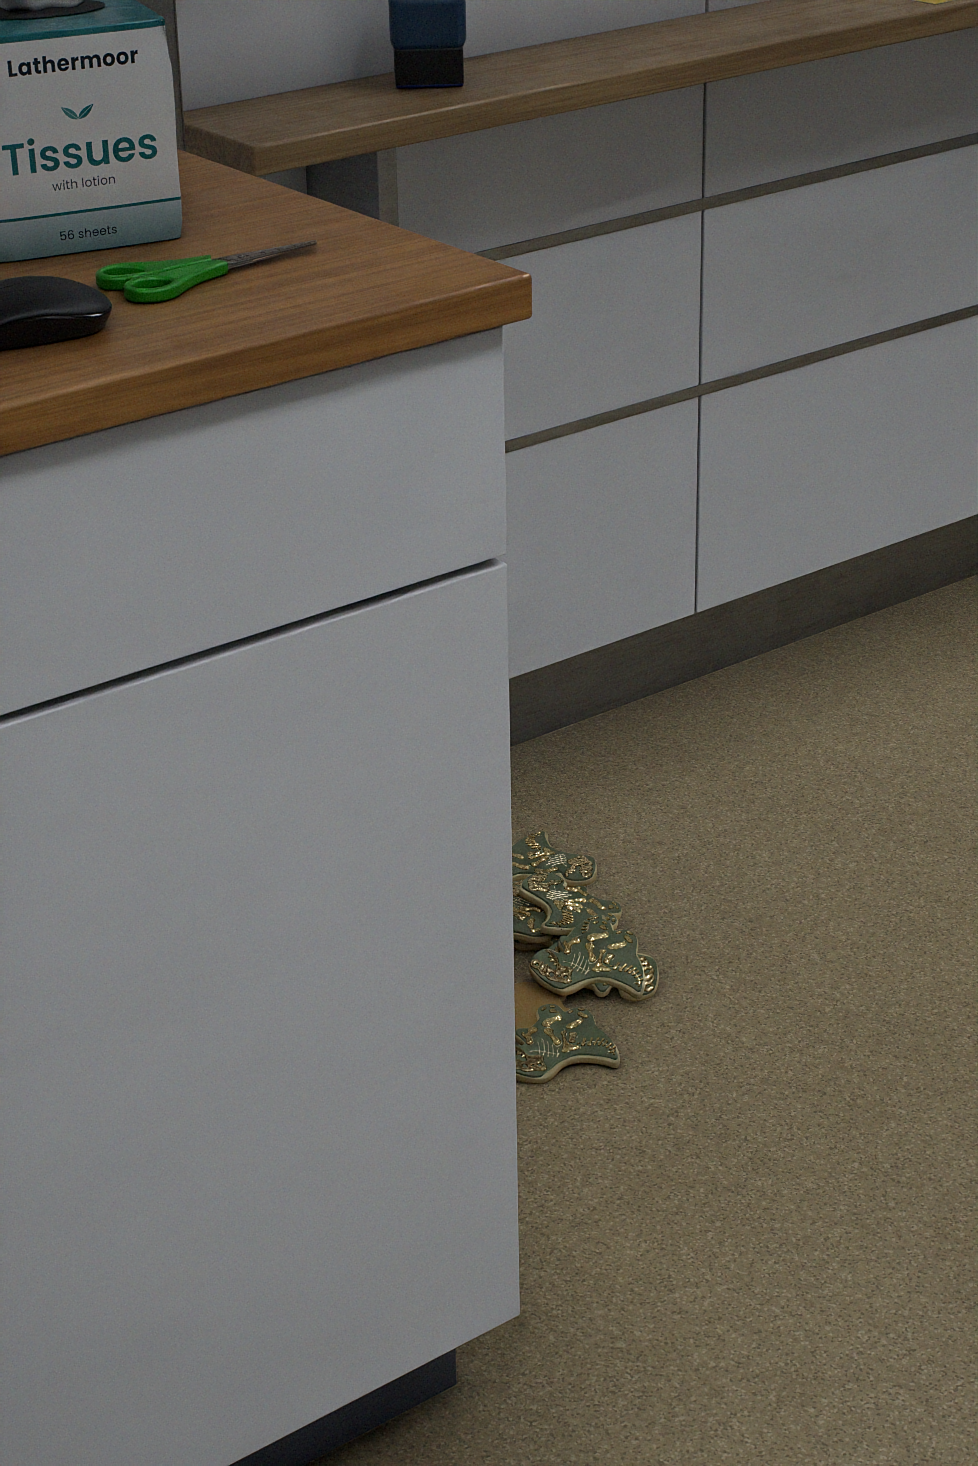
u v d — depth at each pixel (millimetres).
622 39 2386
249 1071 1538
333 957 1547
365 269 1456
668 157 2523
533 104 2221
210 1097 1526
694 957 2329
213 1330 1594
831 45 2409
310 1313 1642
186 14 2148
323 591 1446
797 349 2723
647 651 2775
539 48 2359
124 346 1344
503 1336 1877
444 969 1608
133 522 1353
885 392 2830
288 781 1479
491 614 1529
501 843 1601
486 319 1434
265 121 2137
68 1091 1459
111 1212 1510
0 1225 1462
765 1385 1826
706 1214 1999
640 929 2374
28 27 1445
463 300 1420
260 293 1420
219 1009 1506
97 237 1494
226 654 1421
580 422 2570
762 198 2618
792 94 2594
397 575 1475
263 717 1451
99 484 1332
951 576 3043
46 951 1415
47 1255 1491
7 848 1376
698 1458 1762
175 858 1448
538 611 2626
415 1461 1765
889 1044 2200
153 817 1428
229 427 1369
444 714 1534
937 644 2903
